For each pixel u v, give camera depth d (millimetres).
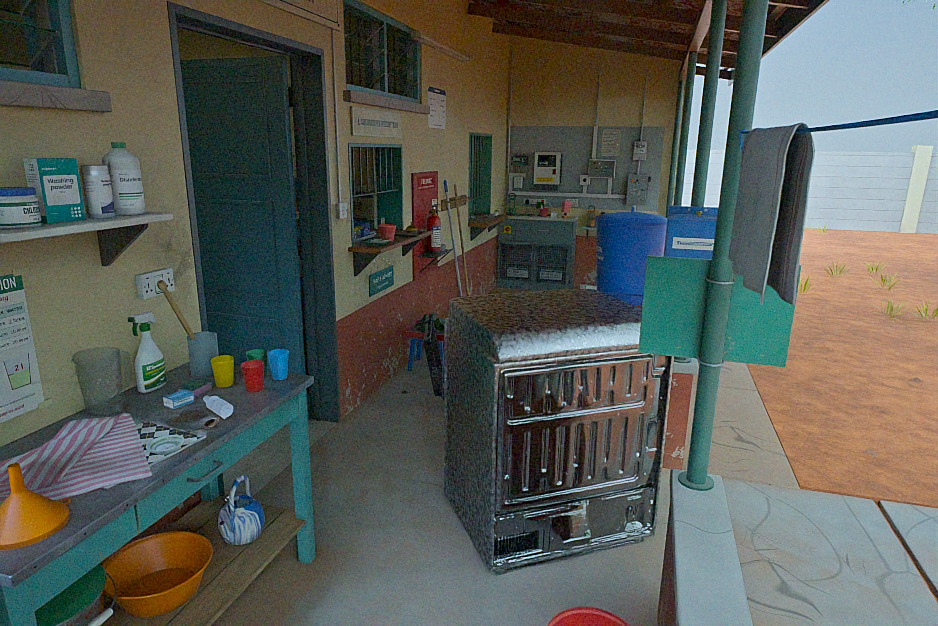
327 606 2191
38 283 1761
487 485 2265
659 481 2491
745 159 1336
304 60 3140
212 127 3367
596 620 1843
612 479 2430
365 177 5327
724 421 3744
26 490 1322
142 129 2070
